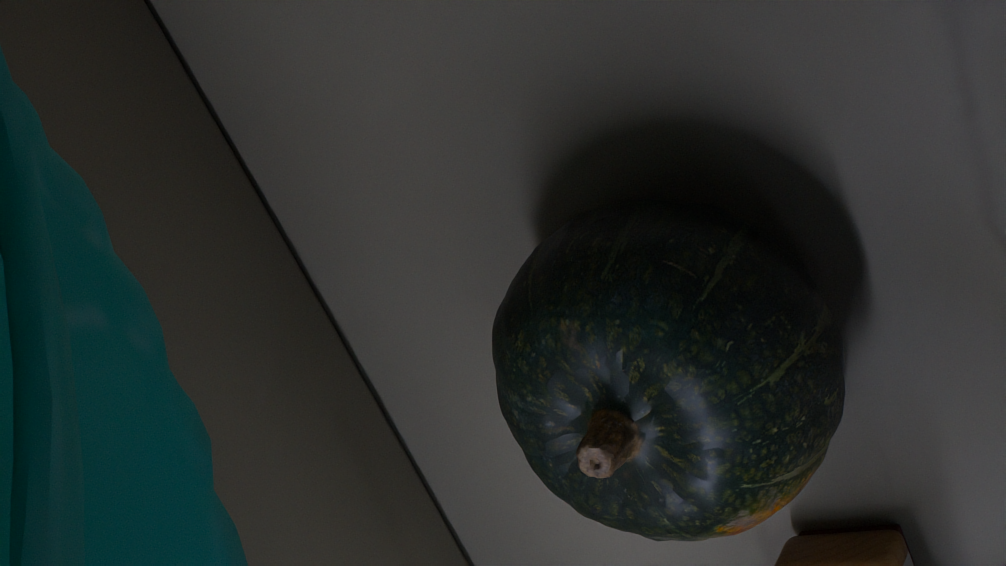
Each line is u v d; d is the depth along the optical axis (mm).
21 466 68
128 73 363
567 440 329
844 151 306
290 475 394
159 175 369
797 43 295
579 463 315
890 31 283
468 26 332
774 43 298
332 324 409
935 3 274
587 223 321
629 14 310
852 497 362
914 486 350
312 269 402
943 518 351
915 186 302
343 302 404
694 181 329
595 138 335
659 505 324
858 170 307
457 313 387
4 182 76
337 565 404
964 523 349
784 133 310
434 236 375
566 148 340
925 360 327
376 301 398
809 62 297
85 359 98
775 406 305
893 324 326
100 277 105
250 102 376
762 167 318
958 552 355
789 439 310
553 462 334
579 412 324
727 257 304
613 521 336
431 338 397
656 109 322
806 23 292
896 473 351
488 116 345
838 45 291
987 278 307
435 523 433
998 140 286
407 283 389
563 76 328
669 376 305
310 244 397
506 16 325
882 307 325
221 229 382
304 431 399
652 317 303
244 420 384
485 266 373
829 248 322
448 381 404
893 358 331
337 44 352
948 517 351
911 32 281
